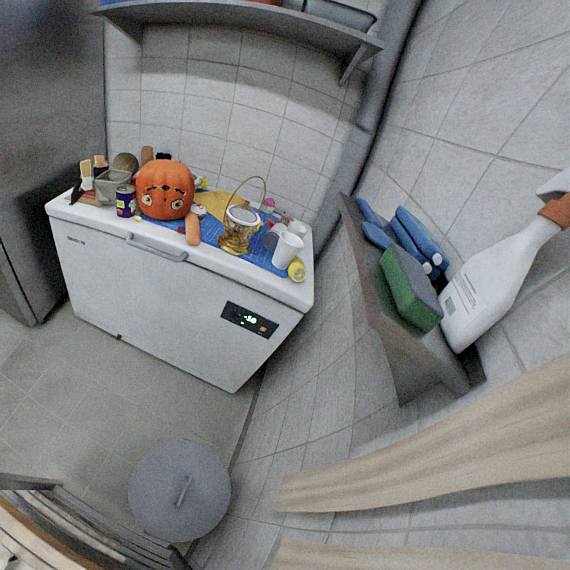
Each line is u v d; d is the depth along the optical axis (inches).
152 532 25.71
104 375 56.94
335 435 17.97
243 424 50.29
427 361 6.28
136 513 27.21
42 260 51.92
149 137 45.70
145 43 28.14
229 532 26.54
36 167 38.03
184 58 28.60
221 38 22.31
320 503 12.29
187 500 27.64
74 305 60.91
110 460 45.85
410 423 9.06
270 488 24.49
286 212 42.99
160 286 40.00
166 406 52.90
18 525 12.16
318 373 27.63
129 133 46.84
